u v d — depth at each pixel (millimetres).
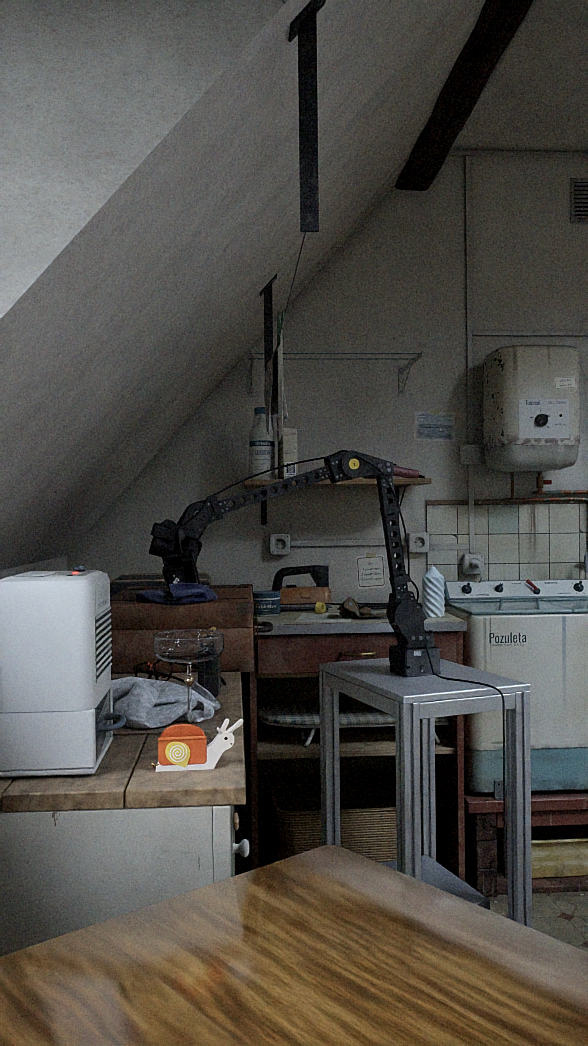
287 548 2998
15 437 1382
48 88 982
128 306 1373
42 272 983
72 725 1092
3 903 1034
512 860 1972
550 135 2955
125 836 1043
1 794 1041
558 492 3074
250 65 1051
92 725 1095
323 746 2263
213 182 1270
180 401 2562
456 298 3072
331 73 1367
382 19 1384
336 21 1200
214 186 1288
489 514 3078
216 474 3020
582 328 3103
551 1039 667
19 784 1072
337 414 3047
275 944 820
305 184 1077
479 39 2121
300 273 2696
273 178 1547
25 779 1092
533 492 3051
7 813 1035
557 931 2373
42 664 1090
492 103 2720
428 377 3067
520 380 2817
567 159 3095
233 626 1837
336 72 1386
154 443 2753
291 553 3039
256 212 1627
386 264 3055
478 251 3076
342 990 739
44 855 1037
